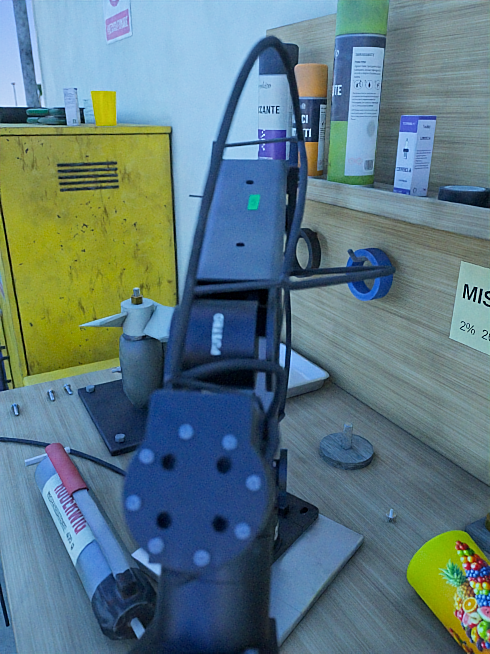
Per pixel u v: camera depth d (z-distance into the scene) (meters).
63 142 1.409
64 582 0.582
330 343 1.001
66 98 1.433
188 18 1.329
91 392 0.953
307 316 1.052
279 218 0.411
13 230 1.420
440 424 0.794
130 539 0.641
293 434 0.853
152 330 0.823
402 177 0.671
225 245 0.379
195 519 0.213
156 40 1.526
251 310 0.317
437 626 0.534
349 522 0.670
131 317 0.834
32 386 0.998
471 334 0.714
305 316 1.059
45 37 2.768
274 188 0.438
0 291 1.710
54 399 0.953
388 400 0.886
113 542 0.532
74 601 0.559
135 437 0.822
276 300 0.346
